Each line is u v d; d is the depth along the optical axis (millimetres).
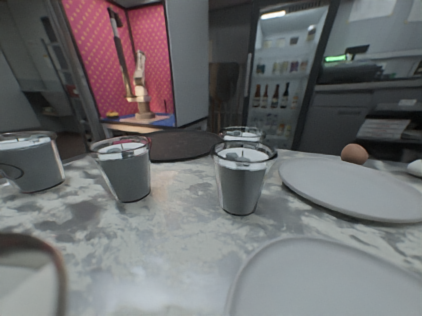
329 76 1365
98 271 164
